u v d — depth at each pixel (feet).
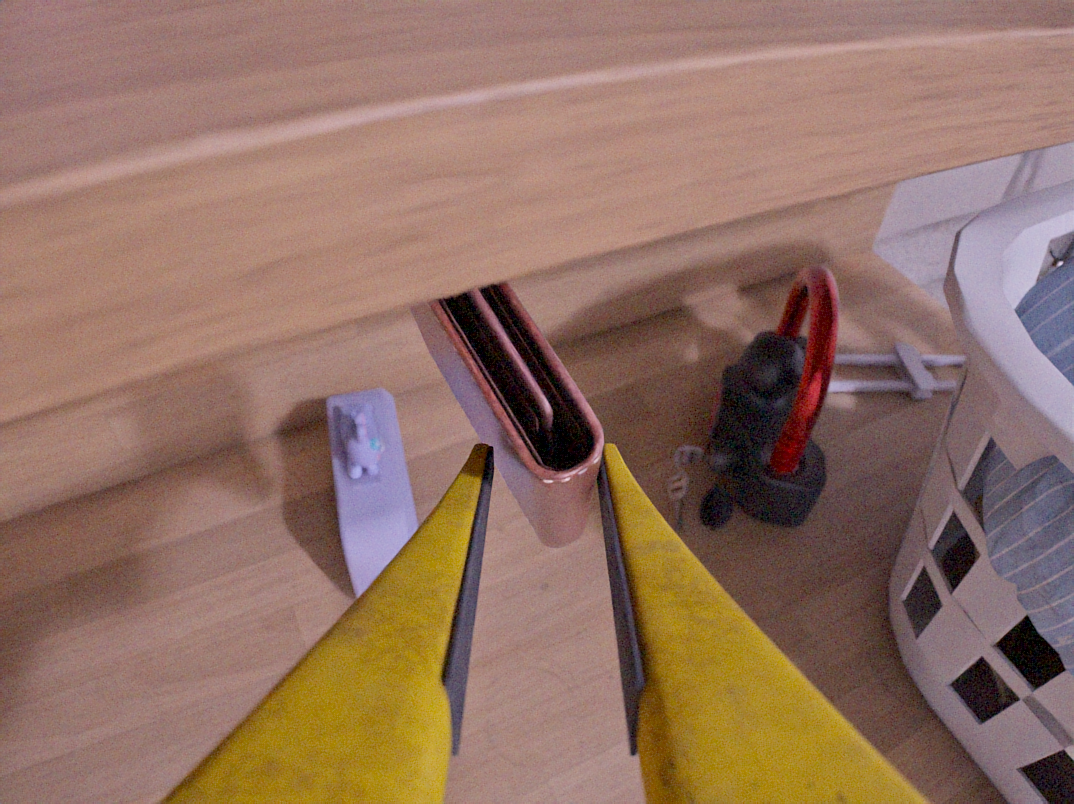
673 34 0.301
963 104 0.383
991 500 1.041
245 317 0.268
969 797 1.277
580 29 0.299
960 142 0.407
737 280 2.314
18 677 1.355
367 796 0.258
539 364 0.492
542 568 1.610
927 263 2.838
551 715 1.382
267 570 1.570
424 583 0.395
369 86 0.249
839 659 1.480
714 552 1.656
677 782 0.268
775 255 2.318
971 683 1.404
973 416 1.078
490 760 1.317
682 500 1.710
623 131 0.291
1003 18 0.374
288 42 0.278
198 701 1.358
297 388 1.775
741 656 0.334
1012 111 0.410
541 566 1.613
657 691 0.317
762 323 2.239
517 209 0.294
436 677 0.327
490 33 0.290
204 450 1.765
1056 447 0.807
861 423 1.961
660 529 0.452
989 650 1.150
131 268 0.234
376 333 1.776
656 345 2.143
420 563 0.414
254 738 0.283
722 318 2.246
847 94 0.336
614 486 0.512
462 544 0.437
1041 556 0.920
